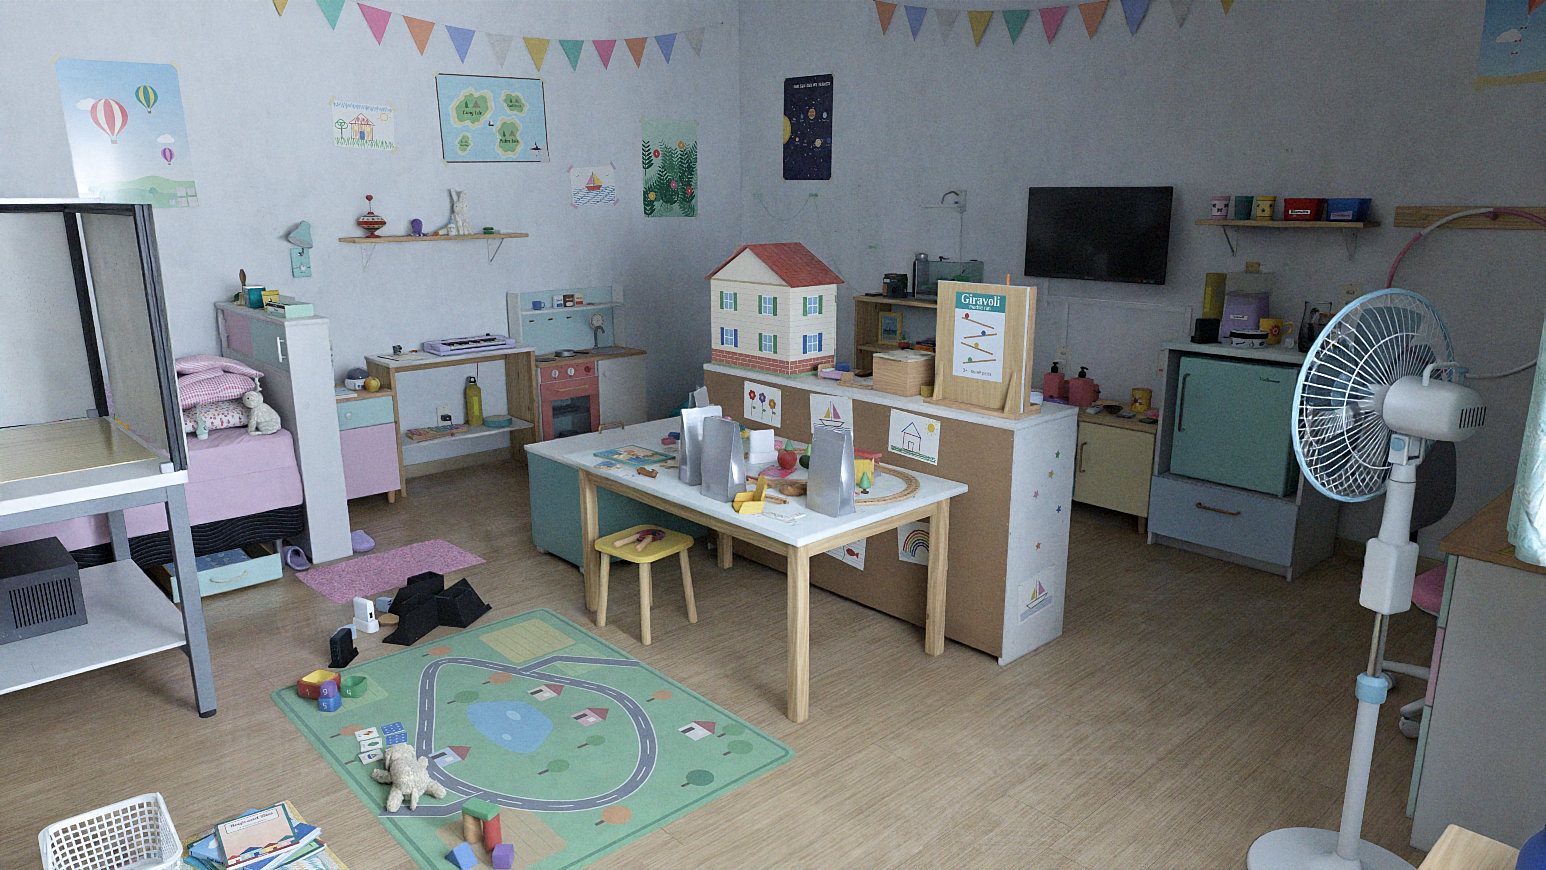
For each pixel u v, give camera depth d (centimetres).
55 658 276.6
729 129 640.7
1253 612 360.9
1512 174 354.7
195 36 435.3
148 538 369.0
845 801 249.9
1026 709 293.9
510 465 559.4
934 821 241.9
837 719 288.8
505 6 526.8
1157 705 295.9
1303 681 310.1
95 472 273.2
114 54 417.0
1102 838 235.3
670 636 343.2
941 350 327.7
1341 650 330.8
